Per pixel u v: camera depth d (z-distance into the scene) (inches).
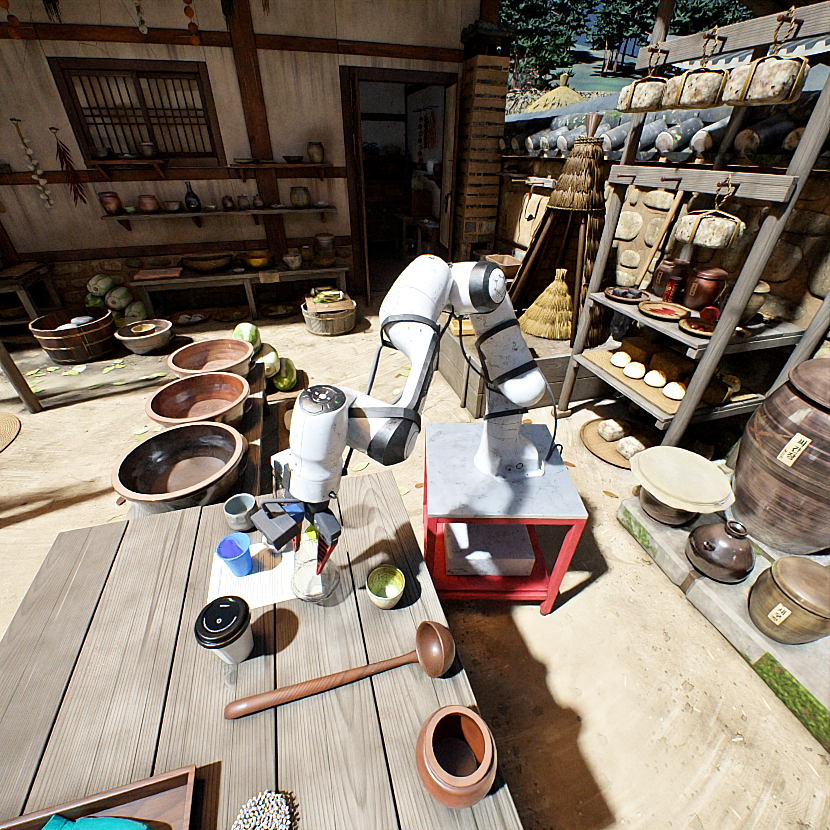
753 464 56.23
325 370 116.07
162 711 25.63
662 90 53.93
